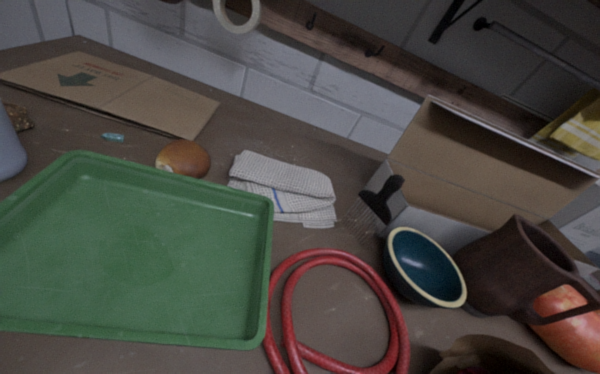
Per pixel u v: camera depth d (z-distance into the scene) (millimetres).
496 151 570
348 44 648
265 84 748
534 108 754
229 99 732
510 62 676
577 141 708
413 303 423
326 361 290
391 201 505
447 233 503
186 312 283
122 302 267
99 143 423
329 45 652
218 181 463
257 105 774
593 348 405
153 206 368
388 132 835
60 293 253
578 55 657
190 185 384
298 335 314
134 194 371
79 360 226
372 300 396
